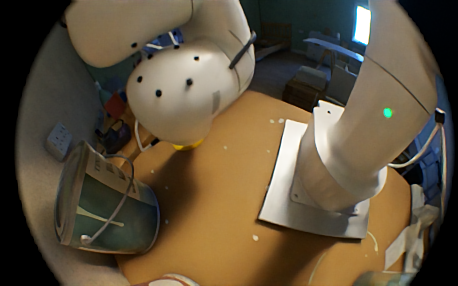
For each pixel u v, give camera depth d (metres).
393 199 0.106
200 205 0.186
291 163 0.191
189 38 0.090
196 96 0.069
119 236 0.090
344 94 0.916
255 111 0.287
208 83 0.072
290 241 0.137
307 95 1.166
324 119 0.137
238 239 0.151
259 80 1.830
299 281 0.097
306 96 1.184
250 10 2.026
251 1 1.808
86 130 0.360
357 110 0.068
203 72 0.068
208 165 0.225
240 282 0.112
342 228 0.118
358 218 0.116
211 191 0.197
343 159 0.097
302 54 2.650
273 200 0.165
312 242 0.128
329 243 0.119
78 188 0.053
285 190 0.170
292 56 2.535
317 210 0.144
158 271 0.121
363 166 0.077
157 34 0.055
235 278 0.117
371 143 0.061
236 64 0.084
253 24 2.434
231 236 0.155
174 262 0.134
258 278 0.113
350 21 0.958
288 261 0.121
